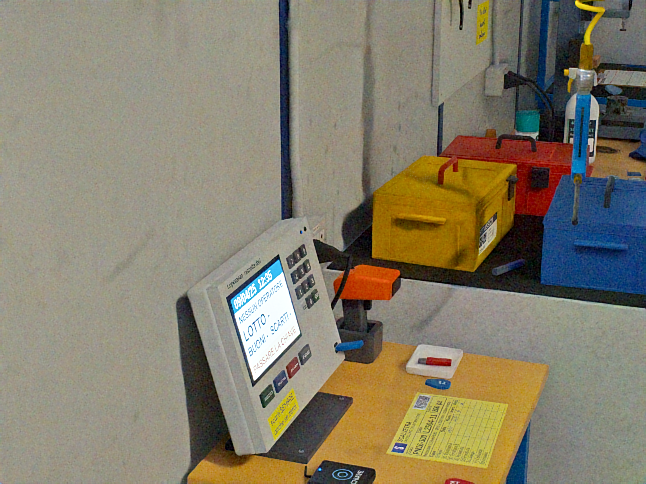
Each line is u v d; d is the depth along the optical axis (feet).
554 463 6.949
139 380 4.994
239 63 5.625
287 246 5.826
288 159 6.371
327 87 6.866
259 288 5.459
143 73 4.731
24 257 4.066
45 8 4.021
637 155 11.500
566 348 6.703
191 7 5.075
